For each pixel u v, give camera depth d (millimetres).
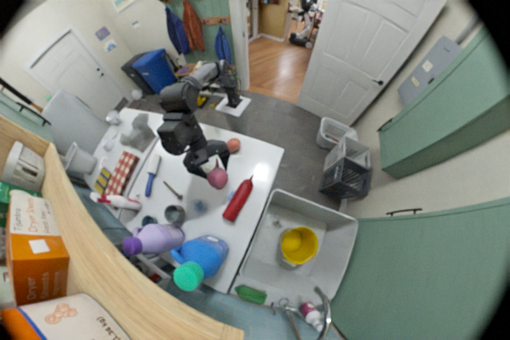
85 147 747
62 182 107
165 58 1601
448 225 137
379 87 892
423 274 159
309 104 1742
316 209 701
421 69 343
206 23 1052
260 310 467
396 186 692
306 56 2505
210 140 367
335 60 984
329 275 601
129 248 245
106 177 588
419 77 382
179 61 1785
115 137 711
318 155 1646
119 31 1088
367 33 548
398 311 166
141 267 358
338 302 450
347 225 667
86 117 688
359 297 358
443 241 138
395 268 276
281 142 1724
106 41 1035
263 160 589
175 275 220
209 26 1101
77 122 601
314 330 356
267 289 526
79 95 1173
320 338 186
